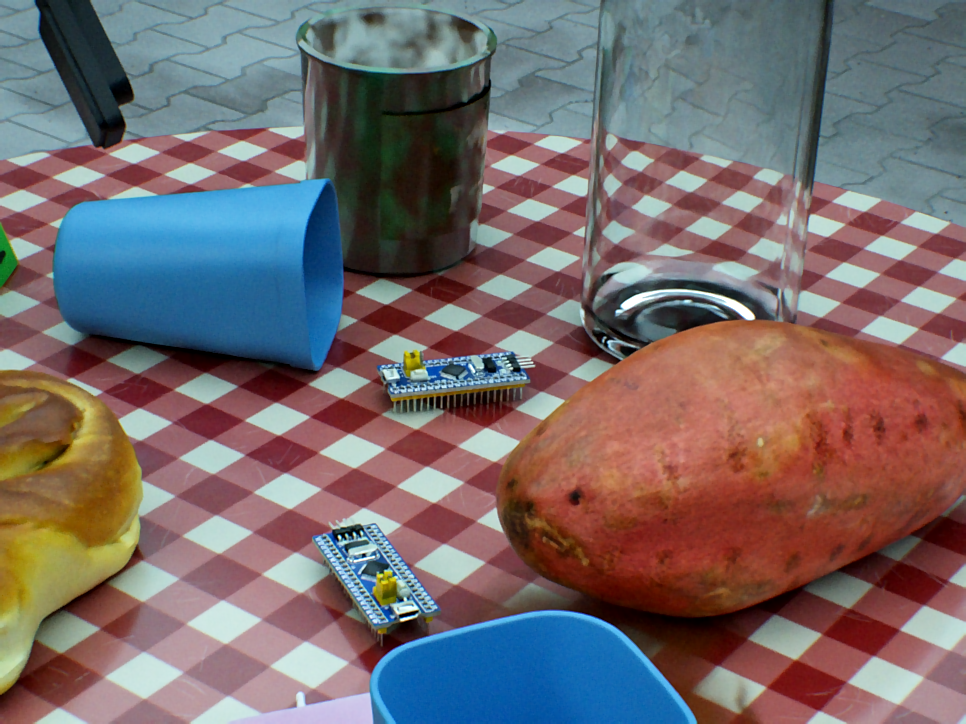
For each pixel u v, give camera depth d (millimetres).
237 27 4173
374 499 725
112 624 656
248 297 778
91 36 586
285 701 626
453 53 891
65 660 639
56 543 640
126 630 654
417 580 665
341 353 816
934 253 915
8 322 828
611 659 495
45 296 848
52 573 639
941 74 4089
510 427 771
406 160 846
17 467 657
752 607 677
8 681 615
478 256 895
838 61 4131
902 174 3655
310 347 815
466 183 867
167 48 4056
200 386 789
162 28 4152
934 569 700
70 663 638
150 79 3912
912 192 3589
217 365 804
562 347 827
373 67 827
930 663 654
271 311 779
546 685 505
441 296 861
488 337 832
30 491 643
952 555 708
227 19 4212
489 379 780
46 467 663
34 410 673
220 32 4145
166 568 684
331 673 639
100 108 577
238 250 774
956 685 645
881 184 3614
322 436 761
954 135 3819
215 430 761
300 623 660
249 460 744
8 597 616
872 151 3742
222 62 4002
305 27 865
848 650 659
